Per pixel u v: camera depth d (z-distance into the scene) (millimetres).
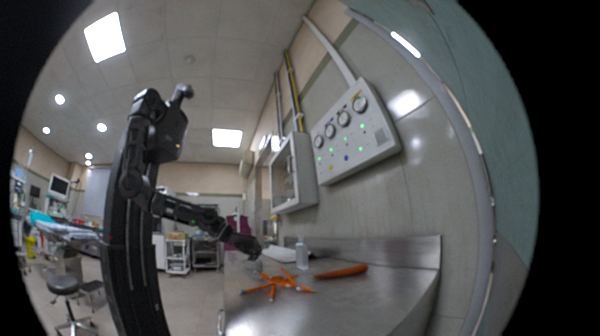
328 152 627
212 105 2001
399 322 111
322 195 766
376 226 441
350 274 361
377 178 444
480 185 109
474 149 115
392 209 383
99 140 1749
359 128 445
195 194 3712
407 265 291
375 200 452
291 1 584
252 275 460
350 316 172
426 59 141
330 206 700
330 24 515
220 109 2123
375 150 390
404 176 341
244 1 564
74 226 1477
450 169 195
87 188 2271
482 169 99
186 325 959
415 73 220
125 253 347
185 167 3762
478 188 115
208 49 1062
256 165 2579
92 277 949
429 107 219
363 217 502
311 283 357
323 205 755
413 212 309
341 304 218
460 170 165
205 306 1443
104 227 303
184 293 1704
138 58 774
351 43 427
